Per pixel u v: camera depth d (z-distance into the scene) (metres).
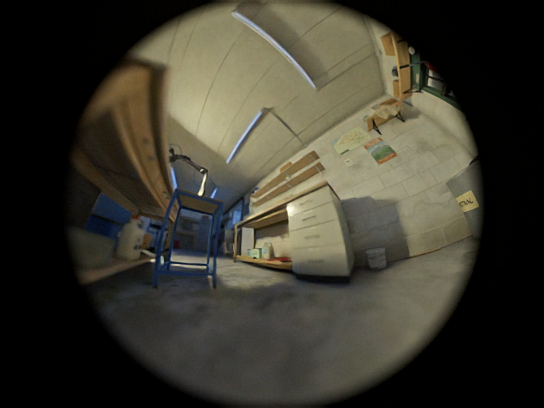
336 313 0.254
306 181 1.724
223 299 0.428
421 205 0.417
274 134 1.742
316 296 0.447
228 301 0.415
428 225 0.331
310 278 0.733
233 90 0.938
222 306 0.354
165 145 0.322
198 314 0.242
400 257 0.483
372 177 0.894
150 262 0.654
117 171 0.202
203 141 1.667
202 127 1.388
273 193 2.160
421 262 0.244
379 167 0.831
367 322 0.140
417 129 0.385
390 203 0.691
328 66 0.588
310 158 1.627
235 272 1.106
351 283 0.485
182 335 0.108
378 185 0.825
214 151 1.959
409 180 0.537
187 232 3.714
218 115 1.261
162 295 0.263
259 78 0.825
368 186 0.921
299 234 0.913
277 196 2.251
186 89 0.712
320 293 0.474
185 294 0.367
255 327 0.232
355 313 0.210
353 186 1.077
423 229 0.367
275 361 0.089
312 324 0.226
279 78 0.834
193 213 4.676
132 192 0.401
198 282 0.600
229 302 0.406
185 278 0.604
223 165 2.400
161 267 0.418
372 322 0.129
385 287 0.273
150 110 0.145
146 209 0.731
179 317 0.180
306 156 1.588
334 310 0.278
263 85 0.924
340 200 1.154
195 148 1.773
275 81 0.875
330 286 0.538
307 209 0.924
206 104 1.035
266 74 0.777
